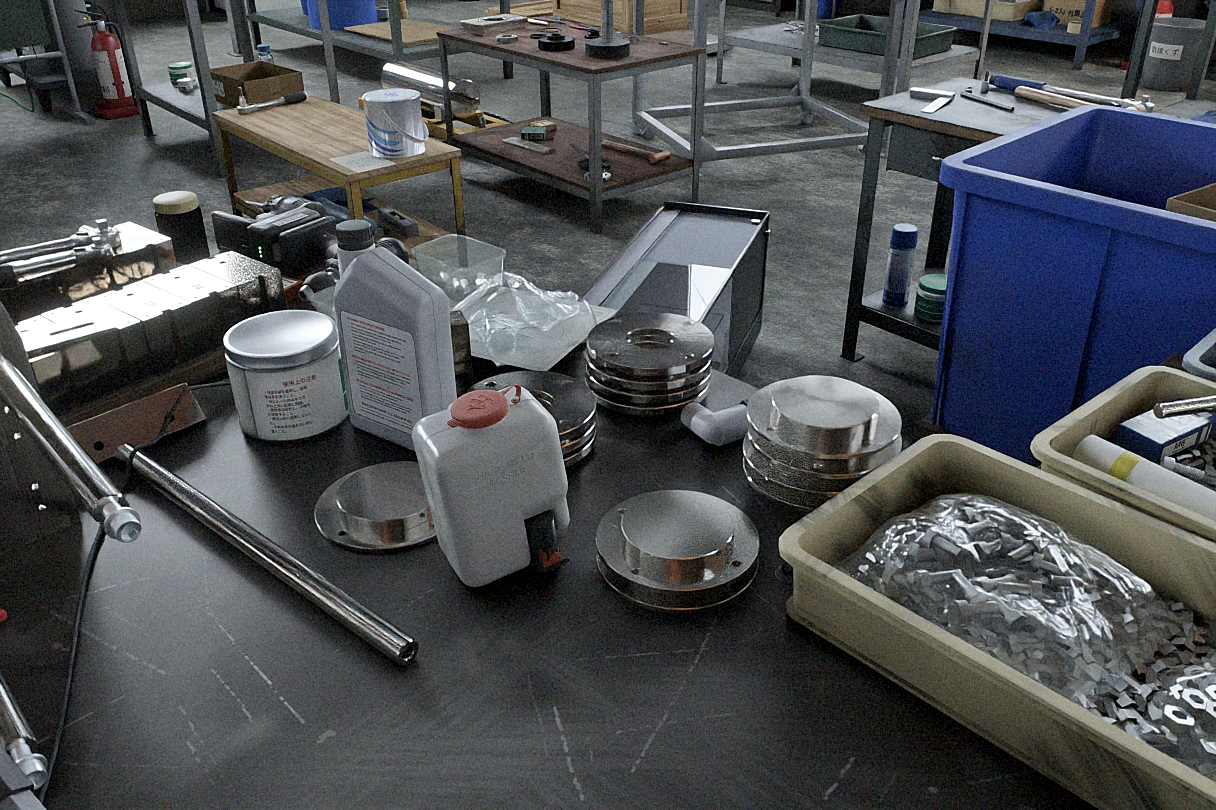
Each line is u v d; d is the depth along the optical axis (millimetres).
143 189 4094
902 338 2872
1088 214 1516
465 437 933
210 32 7141
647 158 3860
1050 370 1695
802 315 3010
